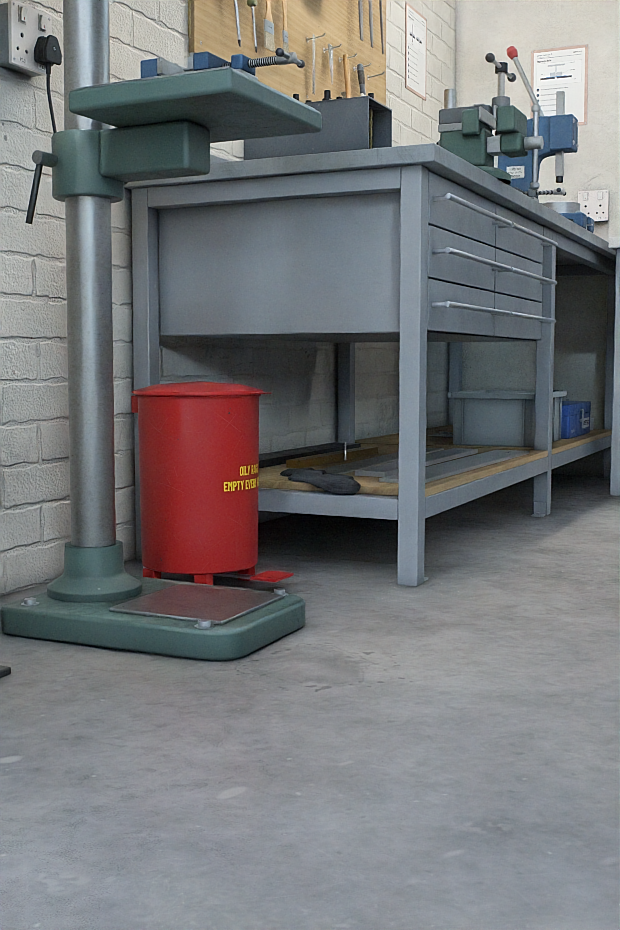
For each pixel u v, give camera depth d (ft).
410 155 7.036
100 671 5.317
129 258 8.169
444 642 5.883
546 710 4.721
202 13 8.821
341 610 6.647
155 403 6.971
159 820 3.577
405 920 2.927
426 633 6.080
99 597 6.118
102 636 5.733
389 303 7.418
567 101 14.303
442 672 5.310
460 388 15.115
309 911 2.977
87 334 6.107
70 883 3.131
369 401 12.604
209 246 7.995
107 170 5.931
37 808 3.665
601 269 13.266
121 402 8.161
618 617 6.451
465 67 14.874
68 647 5.764
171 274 8.160
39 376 7.292
